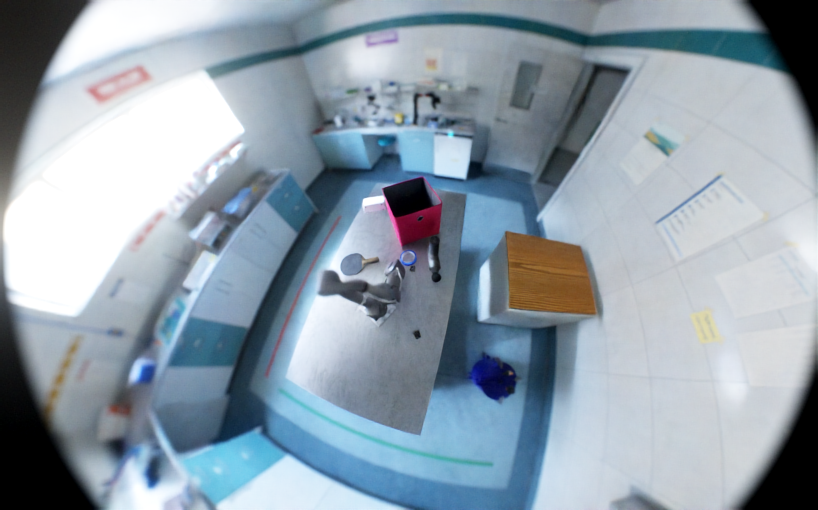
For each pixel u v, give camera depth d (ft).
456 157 7.674
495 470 2.724
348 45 4.776
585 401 2.389
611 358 2.243
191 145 2.955
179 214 2.759
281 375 4.324
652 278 1.809
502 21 3.206
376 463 3.018
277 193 5.520
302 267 6.622
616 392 1.804
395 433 3.553
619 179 2.735
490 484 2.494
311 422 3.584
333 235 7.428
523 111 5.693
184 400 2.053
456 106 6.734
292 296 5.934
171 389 1.811
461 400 4.023
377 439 3.439
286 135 6.501
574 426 2.299
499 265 4.176
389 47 4.833
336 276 1.521
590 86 3.882
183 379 2.207
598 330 2.857
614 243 2.891
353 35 4.385
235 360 4.127
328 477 2.600
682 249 1.294
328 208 8.416
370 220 3.880
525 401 3.763
